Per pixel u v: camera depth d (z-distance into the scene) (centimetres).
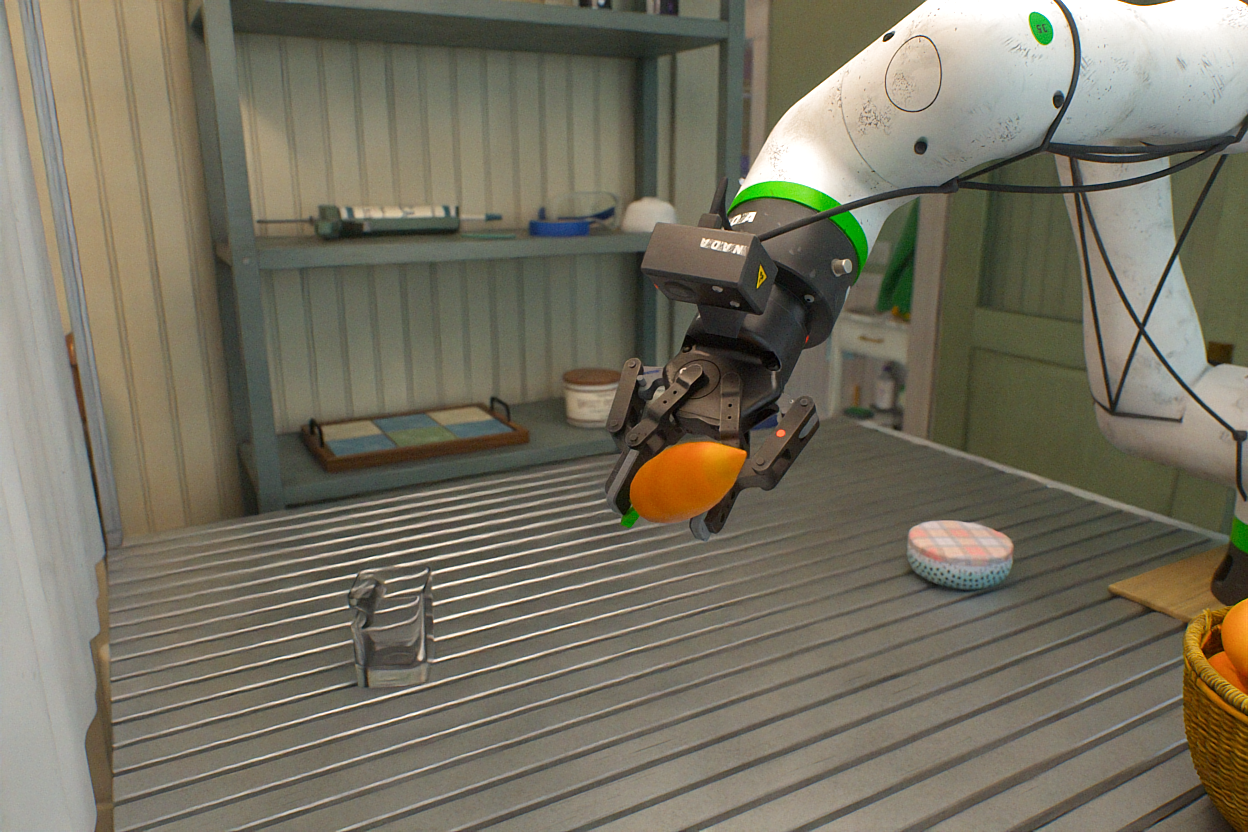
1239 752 62.0
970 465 152.8
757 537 122.7
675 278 52.7
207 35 126.9
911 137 56.1
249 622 99.8
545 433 177.1
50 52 149.0
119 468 167.8
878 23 374.2
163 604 104.1
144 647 94.6
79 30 150.2
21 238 85.6
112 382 164.1
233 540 122.4
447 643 95.2
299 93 168.2
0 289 60.8
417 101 178.7
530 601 105.6
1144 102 59.8
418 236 165.9
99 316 160.8
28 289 86.6
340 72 170.8
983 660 91.4
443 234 171.4
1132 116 60.3
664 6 170.5
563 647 94.4
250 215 134.7
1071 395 228.1
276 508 146.2
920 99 54.1
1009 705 83.7
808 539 122.0
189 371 169.8
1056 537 122.4
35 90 106.7
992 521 128.1
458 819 69.1
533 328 201.5
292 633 97.4
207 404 172.6
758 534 123.8
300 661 91.7
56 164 109.7
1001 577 106.1
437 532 124.9
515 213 193.5
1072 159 91.8
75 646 79.5
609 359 212.6
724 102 170.3
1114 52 55.5
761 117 446.3
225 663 91.4
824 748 77.5
